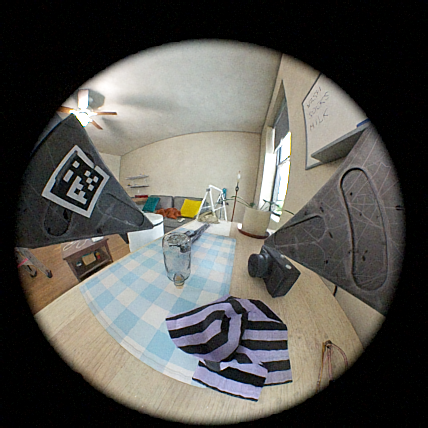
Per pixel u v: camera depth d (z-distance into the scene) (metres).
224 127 1.461
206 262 0.242
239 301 0.125
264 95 0.489
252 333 0.086
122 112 0.651
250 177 1.828
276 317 0.104
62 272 0.441
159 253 0.249
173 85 0.435
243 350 0.062
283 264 0.150
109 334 0.052
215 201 2.201
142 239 0.673
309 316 0.093
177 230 0.424
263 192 1.358
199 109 0.971
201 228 0.468
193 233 0.387
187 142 1.879
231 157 1.786
